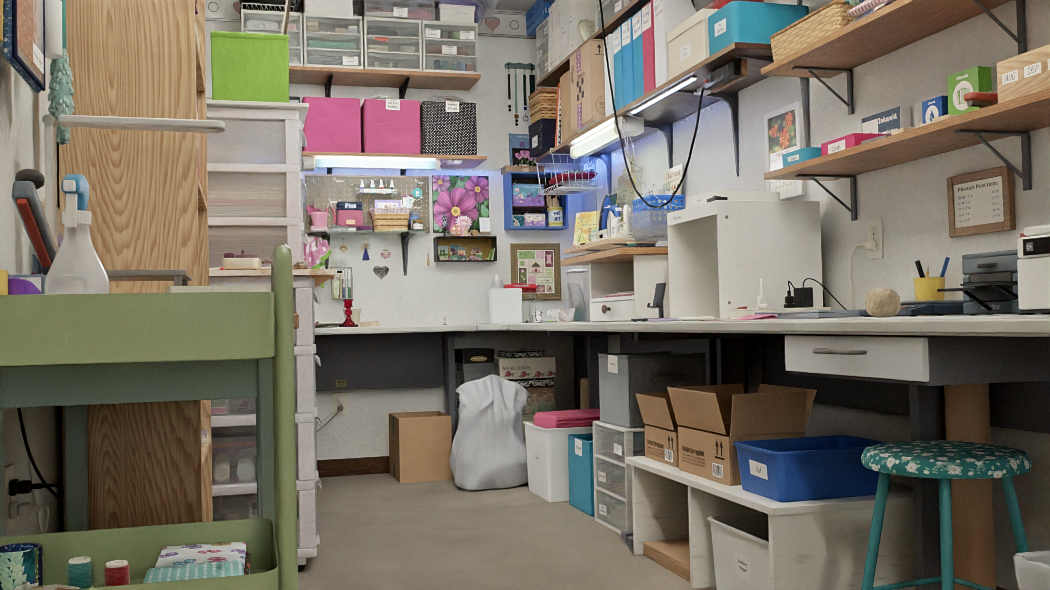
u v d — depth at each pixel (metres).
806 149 2.777
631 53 3.801
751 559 2.465
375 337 4.890
